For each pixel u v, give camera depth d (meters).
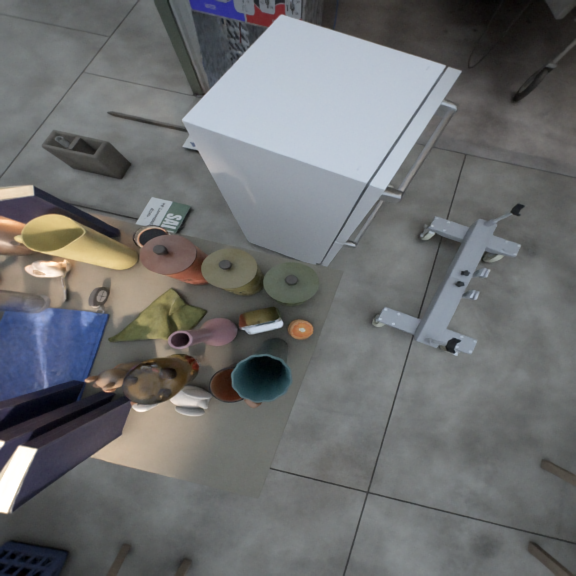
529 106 1.588
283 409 0.458
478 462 1.127
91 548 1.017
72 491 1.058
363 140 0.499
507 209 1.419
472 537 1.063
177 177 1.403
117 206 1.354
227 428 0.448
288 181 0.576
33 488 0.287
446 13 1.750
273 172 0.562
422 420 1.160
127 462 0.432
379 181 0.482
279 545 1.037
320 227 0.770
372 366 1.207
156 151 1.437
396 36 1.688
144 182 1.391
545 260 1.356
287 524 1.054
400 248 1.347
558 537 1.072
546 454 1.143
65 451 0.322
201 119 0.499
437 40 1.691
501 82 1.625
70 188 1.370
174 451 0.438
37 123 1.455
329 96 0.521
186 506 1.058
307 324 0.458
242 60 0.536
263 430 0.449
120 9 1.671
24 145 1.422
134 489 1.066
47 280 0.498
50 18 1.636
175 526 1.041
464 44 1.690
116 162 1.319
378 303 1.276
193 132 0.525
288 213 0.756
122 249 0.459
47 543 1.016
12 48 1.572
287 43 0.550
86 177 1.387
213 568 1.014
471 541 1.060
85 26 1.629
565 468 1.132
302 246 1.035
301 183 0.564
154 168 1.412
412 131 0.510
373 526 1.062
